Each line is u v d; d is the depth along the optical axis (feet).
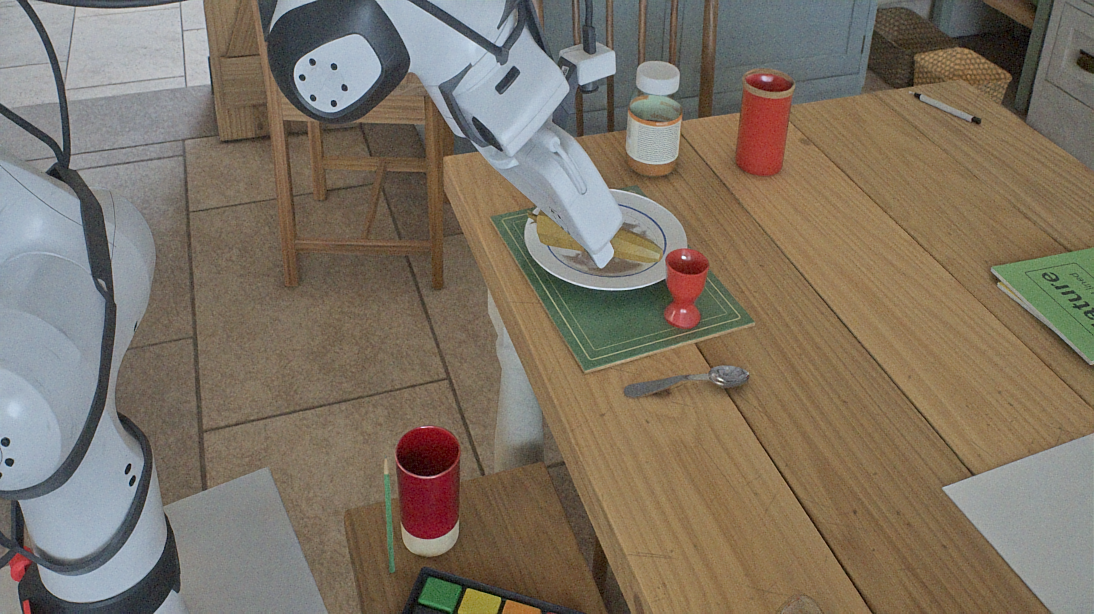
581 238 2.558
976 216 4.310
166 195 9.469
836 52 10.791
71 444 2.422
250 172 9.851
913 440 3.222
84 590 2.806
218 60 9.903
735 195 4.386
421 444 4.229
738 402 3.337
